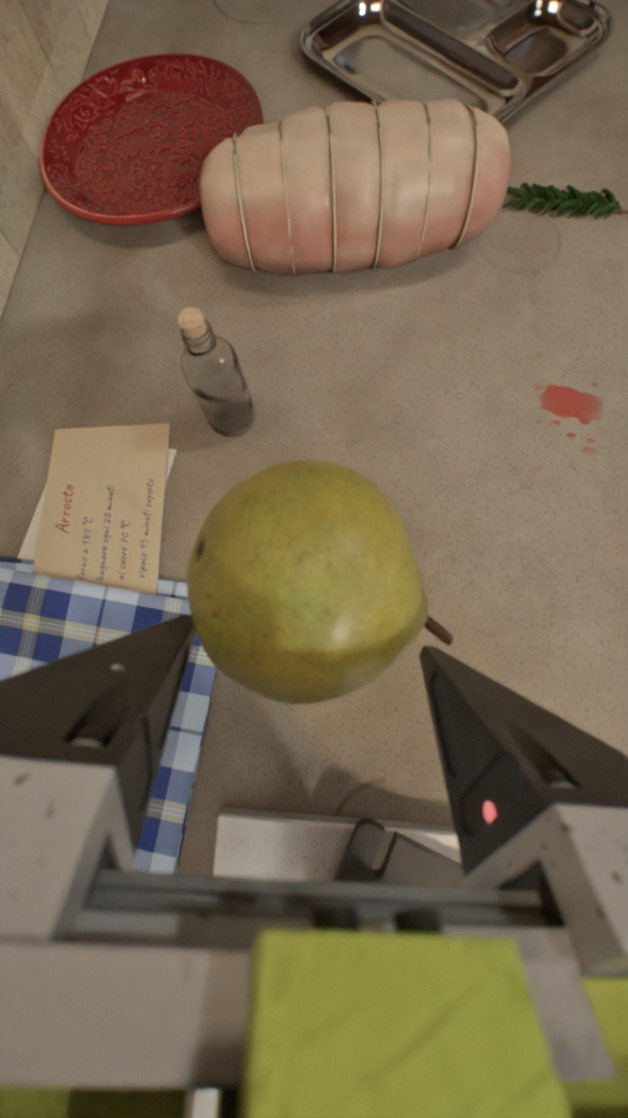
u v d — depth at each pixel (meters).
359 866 0.238
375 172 0.273
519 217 0.357
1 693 0.074
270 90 0.408
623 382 0.318
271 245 0.308
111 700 0.080
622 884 0.060
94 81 0.390
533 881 0.073
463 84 0.392
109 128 0.393
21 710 0.070
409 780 0.268
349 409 0.327
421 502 0.307
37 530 0.319
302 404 0.330
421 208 0.289
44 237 0.385
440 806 0.264
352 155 0.270
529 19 0.399
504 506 0.302
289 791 0.271
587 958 0.059
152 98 0.398
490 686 0.112
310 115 0.277
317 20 0.402
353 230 0.296
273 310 0.351
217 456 0.325
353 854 0.239
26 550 0.316
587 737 0.094
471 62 0.388
